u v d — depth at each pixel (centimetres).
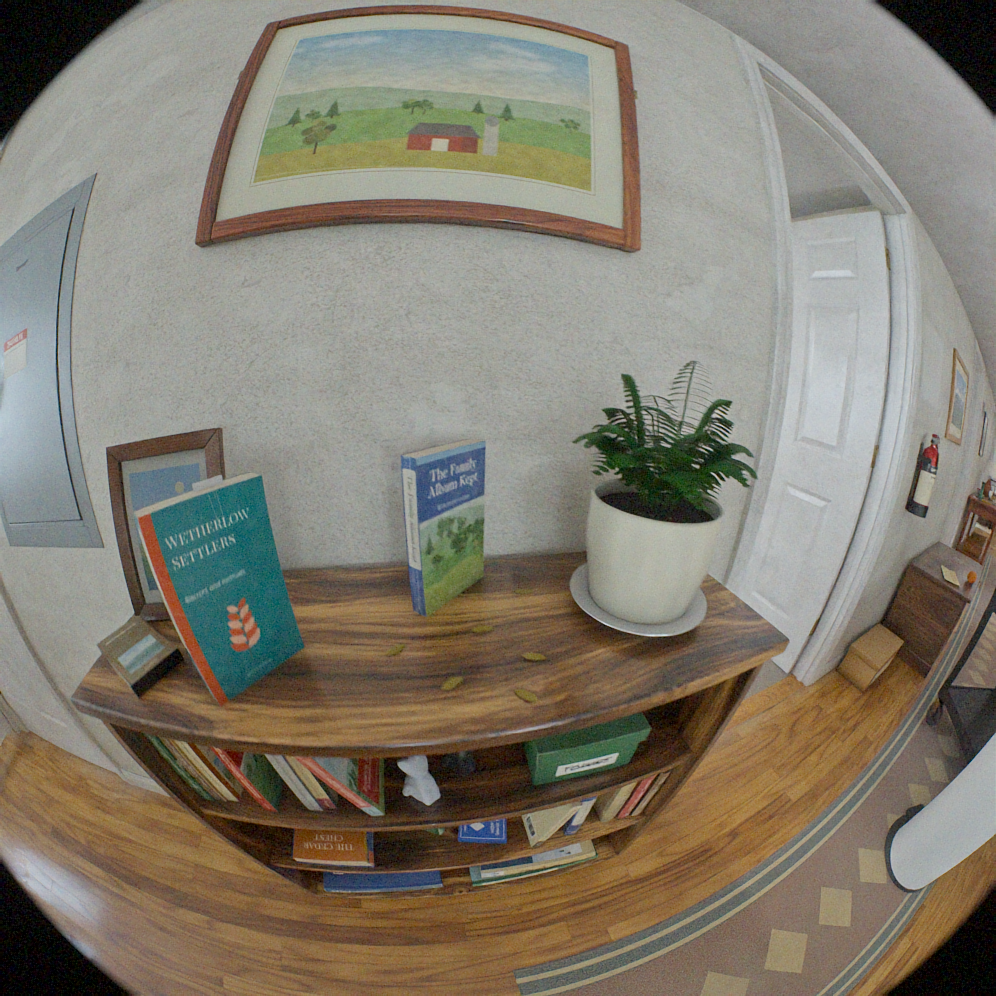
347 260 34.3
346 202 29.8
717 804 77.1
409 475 32.5
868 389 86.9
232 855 49.5
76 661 38.2
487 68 25.3
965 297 67.7
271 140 23.6
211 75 14.1
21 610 29.5
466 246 36.9
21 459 23.9
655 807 51.5
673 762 43.5
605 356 45.8
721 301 46.5
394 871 41.8
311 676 27.6
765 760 88.3
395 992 25.7
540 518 52.1
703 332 47.7
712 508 36.9
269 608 26.8
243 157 23.4
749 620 36.6
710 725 42.1
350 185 29.5
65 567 33.2
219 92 16.8
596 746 39.3
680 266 43.2
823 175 63.1
